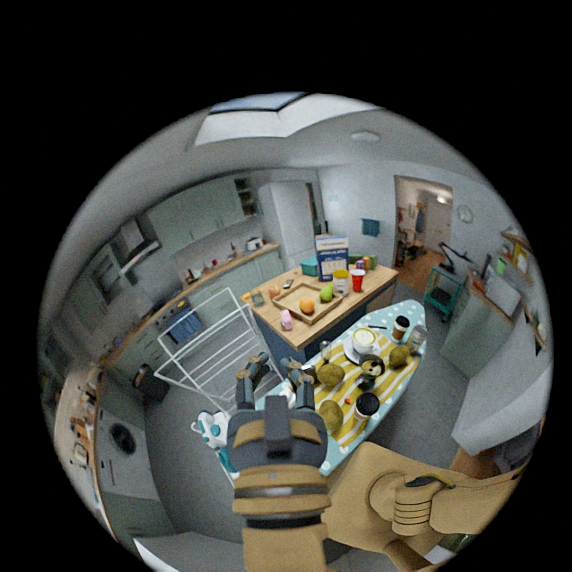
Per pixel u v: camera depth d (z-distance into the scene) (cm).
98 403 71.2
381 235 198.5
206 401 157.8
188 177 68.2
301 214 171.0
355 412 40.1
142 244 96.6
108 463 43.9
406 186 159.7
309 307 68.2
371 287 79.9
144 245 97.0
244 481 6.1
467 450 61.7
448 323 156.9
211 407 151.9
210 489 94.8
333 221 251.6
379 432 107.7
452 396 102.0
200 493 91.2
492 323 58.1
